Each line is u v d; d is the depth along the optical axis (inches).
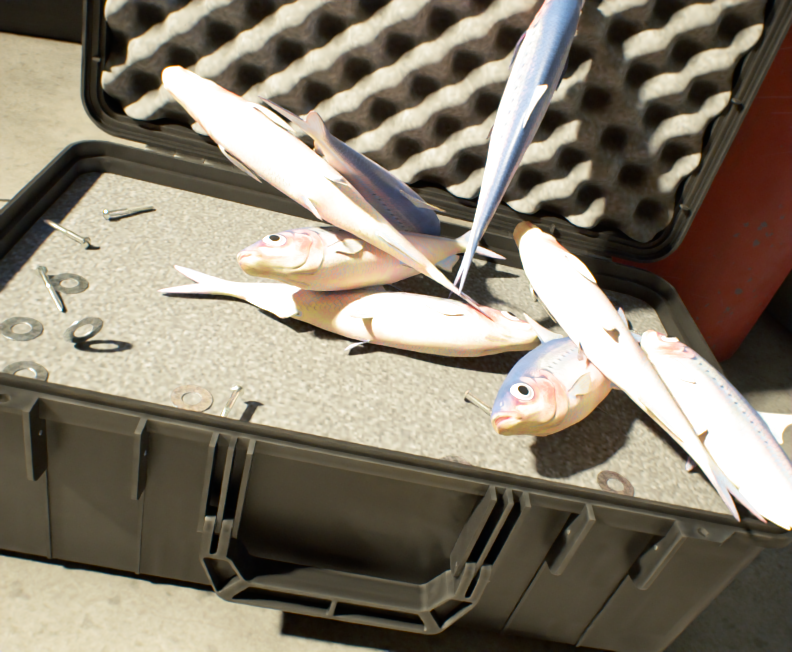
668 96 22.75
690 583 17.35
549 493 15.29
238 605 17.90
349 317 18.50
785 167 27.36
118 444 14.93
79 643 16.13
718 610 21.68
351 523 16.25
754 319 33.26
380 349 19.13
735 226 28.81
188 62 22.89
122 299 18.06
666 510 15.62
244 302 19.28
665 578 17.25
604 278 25.19
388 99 23.23
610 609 18.02
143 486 15.33
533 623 18.42
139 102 23.10
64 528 16.55
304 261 17.46
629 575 16.98
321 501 15.84
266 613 17.92
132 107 23.02
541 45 19.47
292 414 16.28
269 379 17.04
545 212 25.65
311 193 17.61
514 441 17.47
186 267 19.92
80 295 17.77
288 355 17.94
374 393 17.60
